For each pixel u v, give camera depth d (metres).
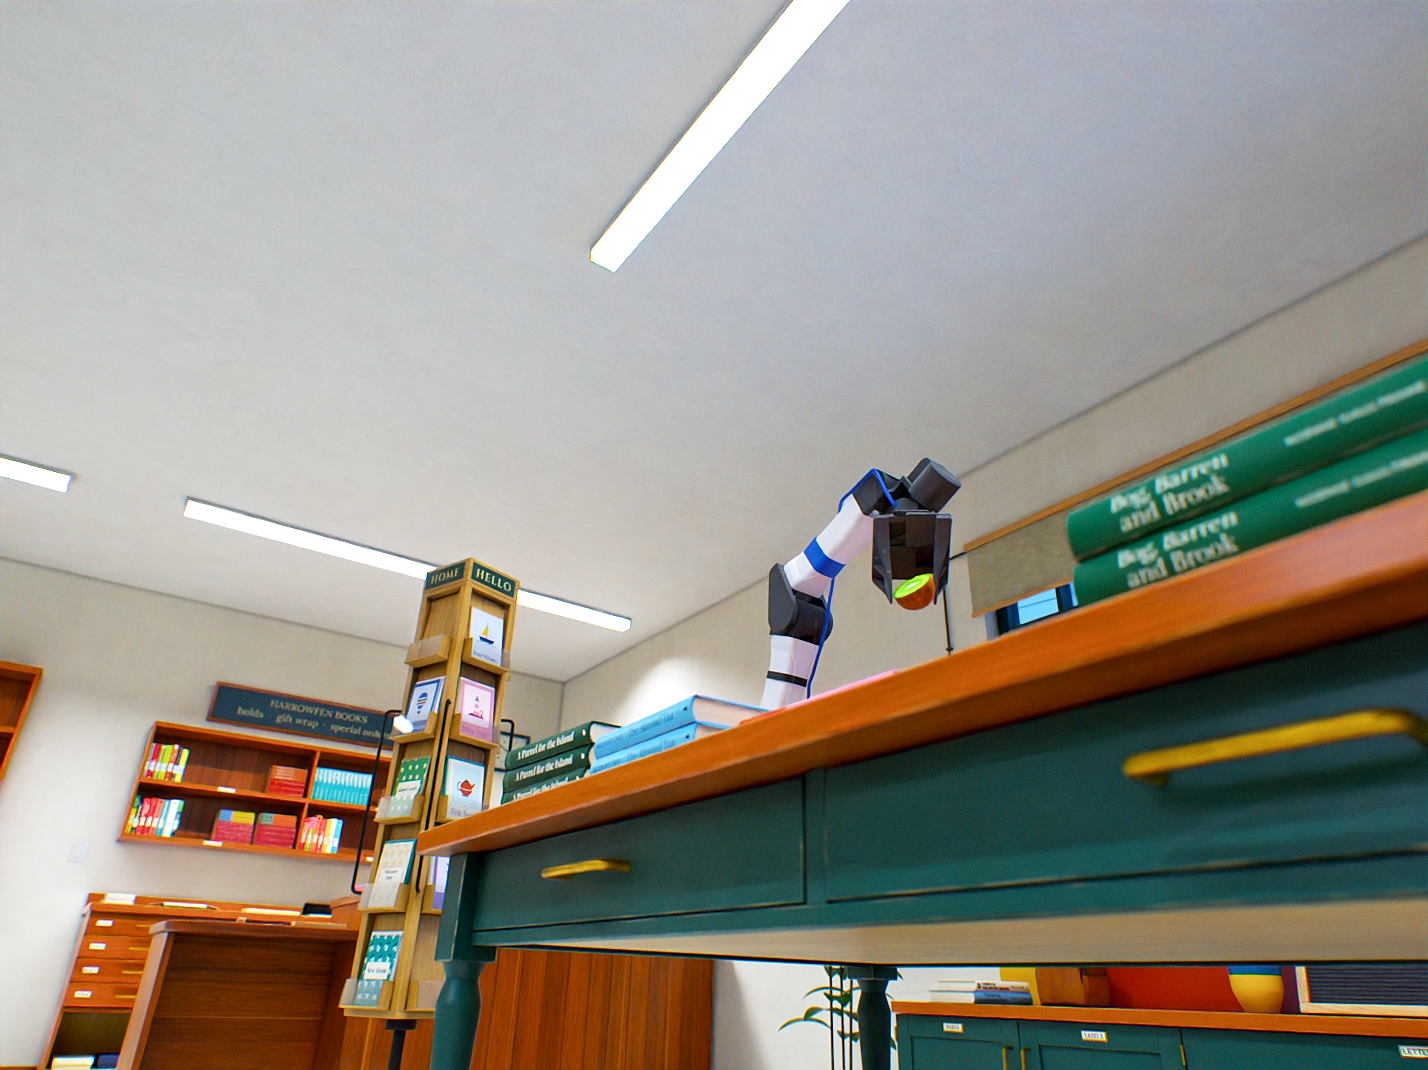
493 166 2.784
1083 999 2.521
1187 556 0.555
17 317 3.492
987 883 0.571
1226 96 2.499
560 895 1.031
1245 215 2.872
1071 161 2.707
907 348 3.508
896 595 1.211
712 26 2.360
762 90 2.447
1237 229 2.925
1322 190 2.776
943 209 2.885
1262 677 0.469
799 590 1.487
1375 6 2.264
